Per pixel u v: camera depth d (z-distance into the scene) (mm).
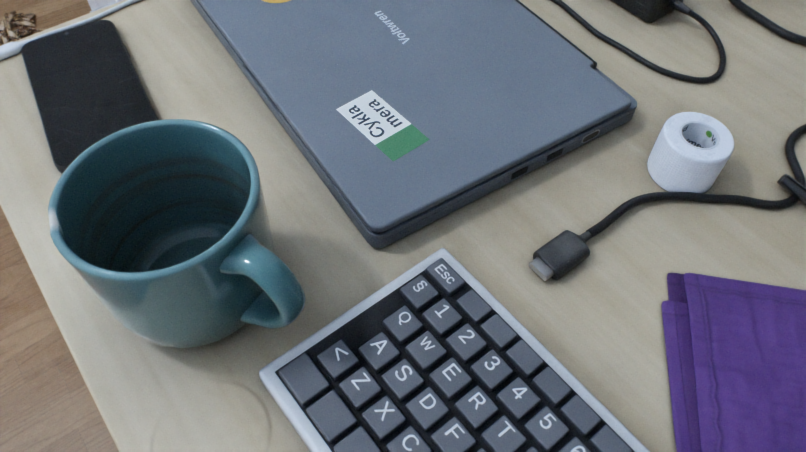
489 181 389
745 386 322
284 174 411
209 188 351
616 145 431
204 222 370
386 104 417
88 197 308
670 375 328
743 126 445
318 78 432
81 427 1033
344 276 364
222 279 284
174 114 443
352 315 333
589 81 435
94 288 276
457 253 375
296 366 310
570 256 362
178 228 368
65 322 343
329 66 440
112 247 335
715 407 315
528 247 378
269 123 439
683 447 305
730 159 425
